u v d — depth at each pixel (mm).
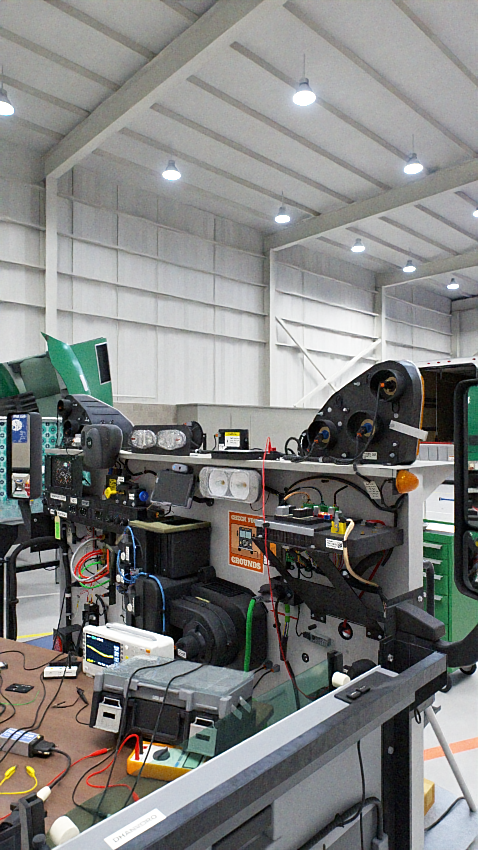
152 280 19134
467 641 1319
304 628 1850
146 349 18950
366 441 1685
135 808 832
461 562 1367
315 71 12729
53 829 776
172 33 11506
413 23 10963
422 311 32279
